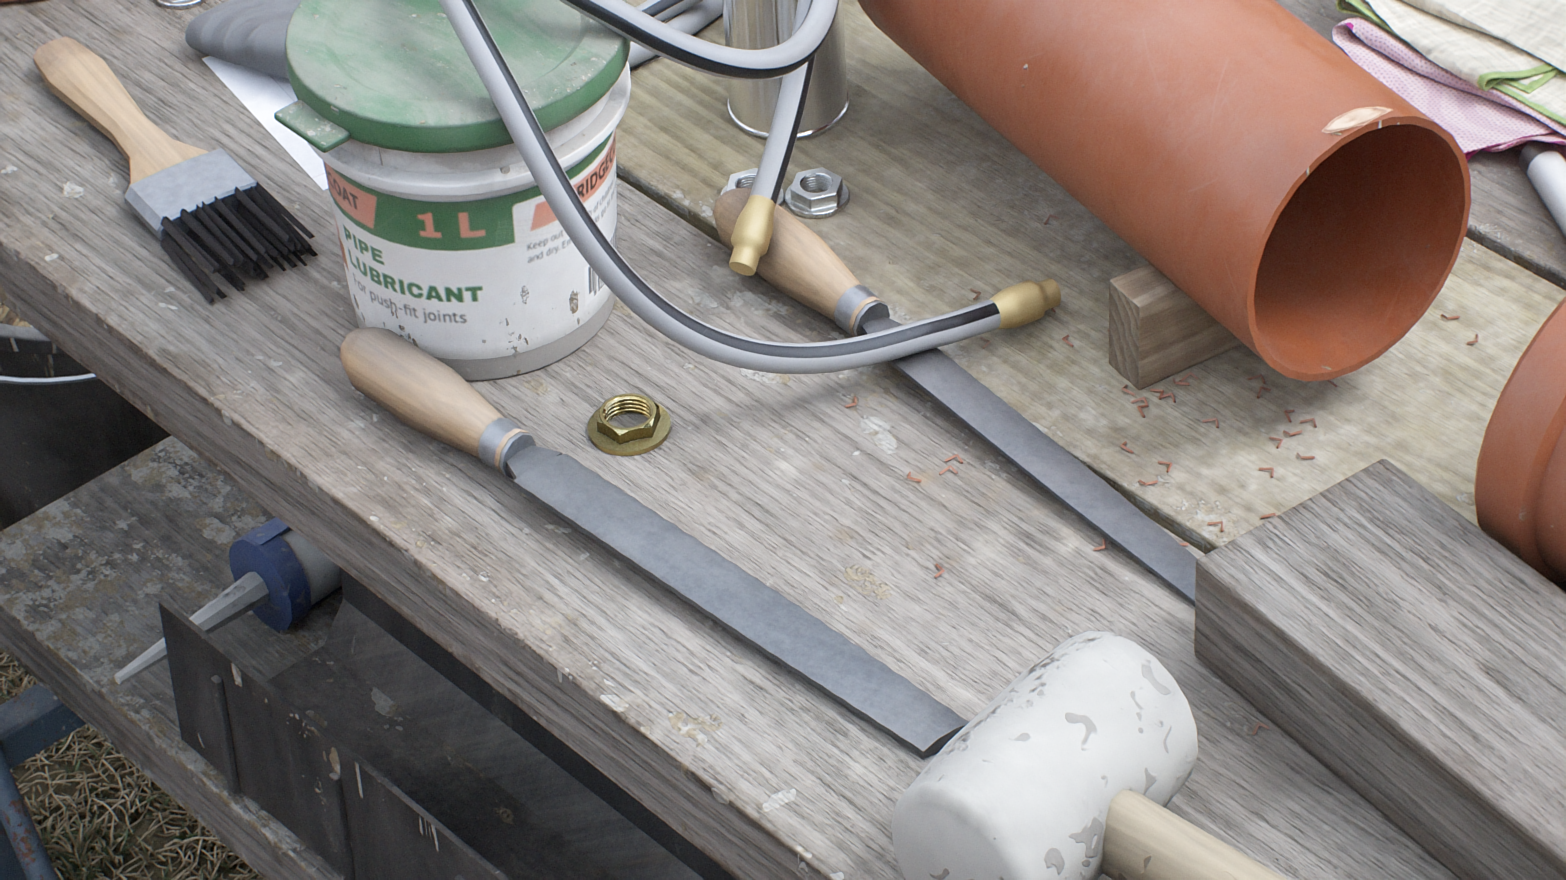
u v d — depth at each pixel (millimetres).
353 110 1560
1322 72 1541
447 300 1611
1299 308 1604
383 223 1597
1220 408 1601
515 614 1523
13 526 2257
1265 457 1575
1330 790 1427
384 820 1950
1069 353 1634
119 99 1787
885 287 1675
